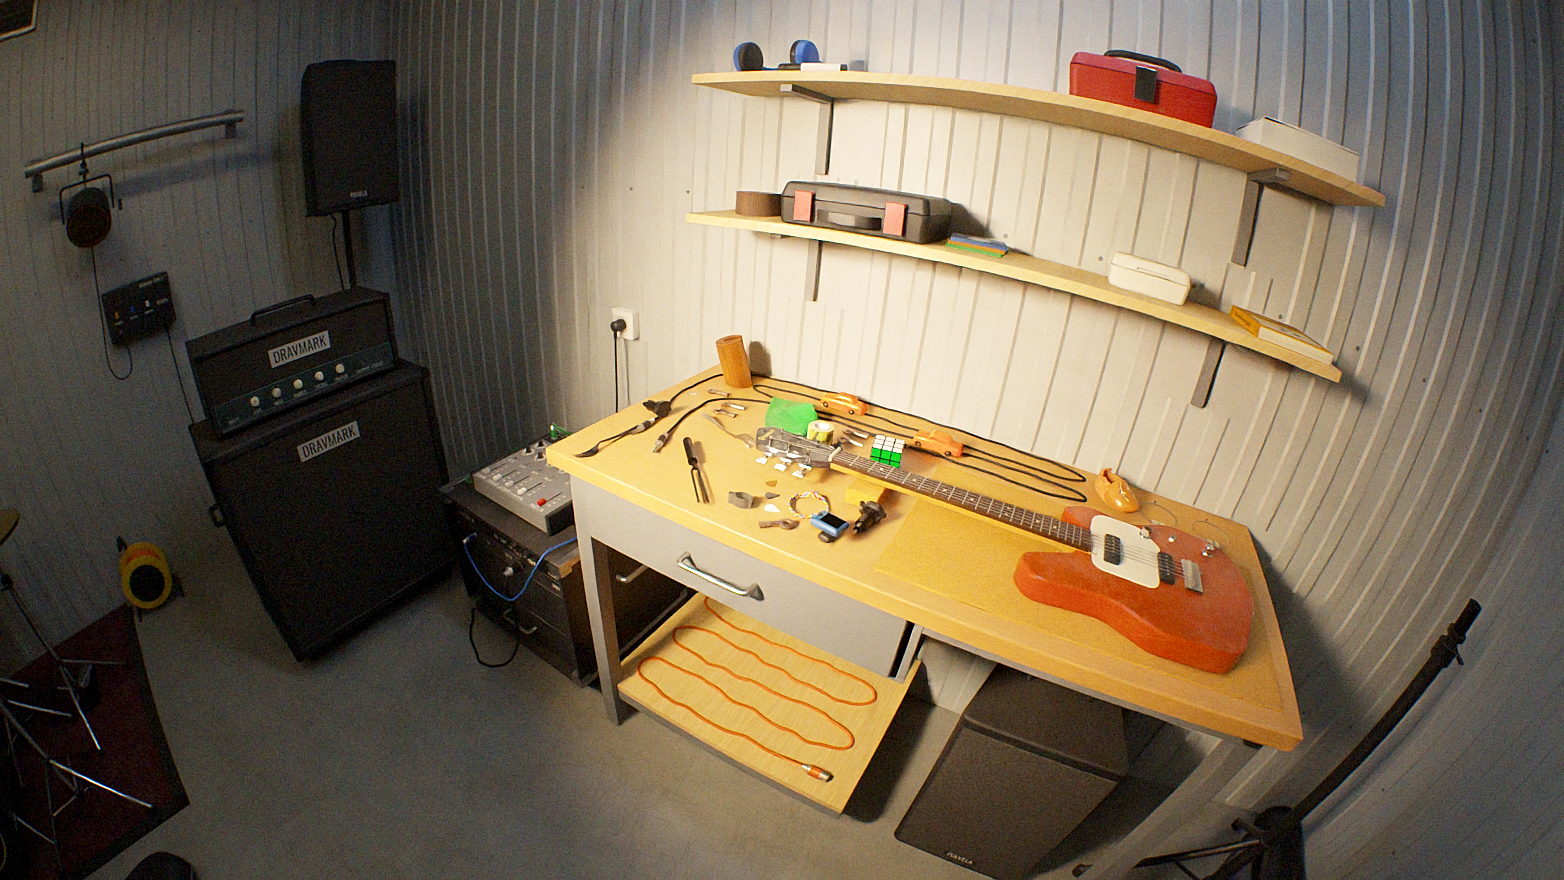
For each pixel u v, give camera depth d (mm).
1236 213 765
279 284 1889
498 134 1676
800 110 1160
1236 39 618
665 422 1210
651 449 1104
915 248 934
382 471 1550
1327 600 852
